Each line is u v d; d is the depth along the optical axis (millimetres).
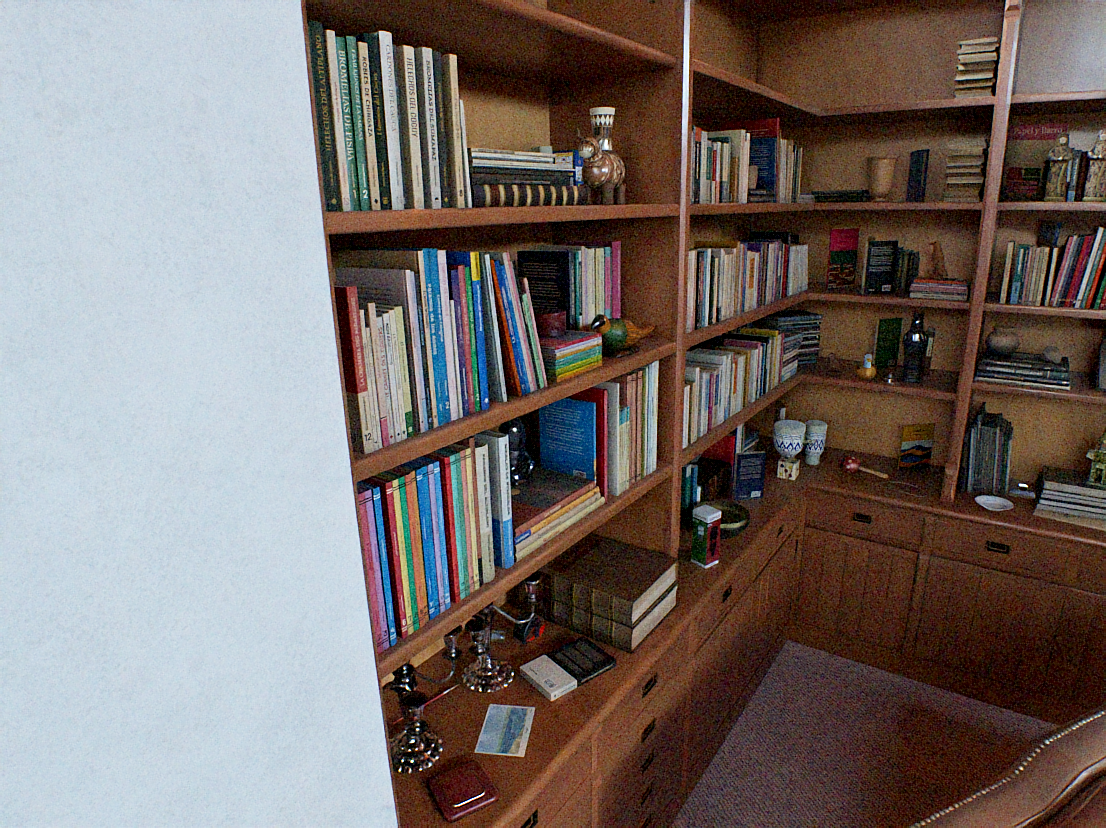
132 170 592
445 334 1074
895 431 2912
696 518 2079
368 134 890
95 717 634
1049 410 2555
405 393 1021
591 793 1576
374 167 907
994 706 2517
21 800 587
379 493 1006
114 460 618
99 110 562
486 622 1446
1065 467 2568
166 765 701
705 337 1856
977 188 2237
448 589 1168
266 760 807
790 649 2910
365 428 964
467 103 1519
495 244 1671
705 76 1648
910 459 2795
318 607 840
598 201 1534
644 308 1746
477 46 1292
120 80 572
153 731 684
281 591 791
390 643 1073
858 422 2995
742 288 2120
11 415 545
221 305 681
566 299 1537
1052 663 2367
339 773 908
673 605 1883
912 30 2500
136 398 626
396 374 999
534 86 1698
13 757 578
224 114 651
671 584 1862
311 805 875
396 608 1082
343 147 863
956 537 2461
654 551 1905
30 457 561
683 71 1527
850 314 2901
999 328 2345
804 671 2767
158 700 685
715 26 2477
